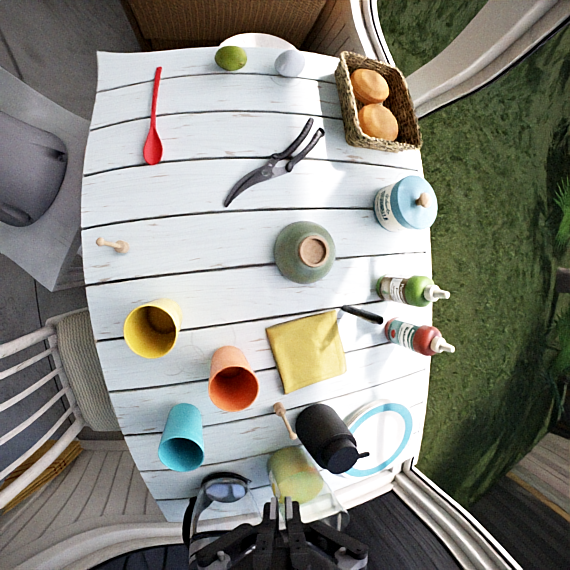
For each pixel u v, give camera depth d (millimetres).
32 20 755
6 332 839
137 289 407
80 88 820
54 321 589
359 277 527
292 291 487
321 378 517
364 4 571
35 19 757
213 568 114
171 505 455
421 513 605
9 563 505
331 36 787
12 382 861
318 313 507
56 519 573
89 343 576
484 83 344
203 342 449
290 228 446
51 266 431
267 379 491
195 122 402
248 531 154
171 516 456
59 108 379
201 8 576
